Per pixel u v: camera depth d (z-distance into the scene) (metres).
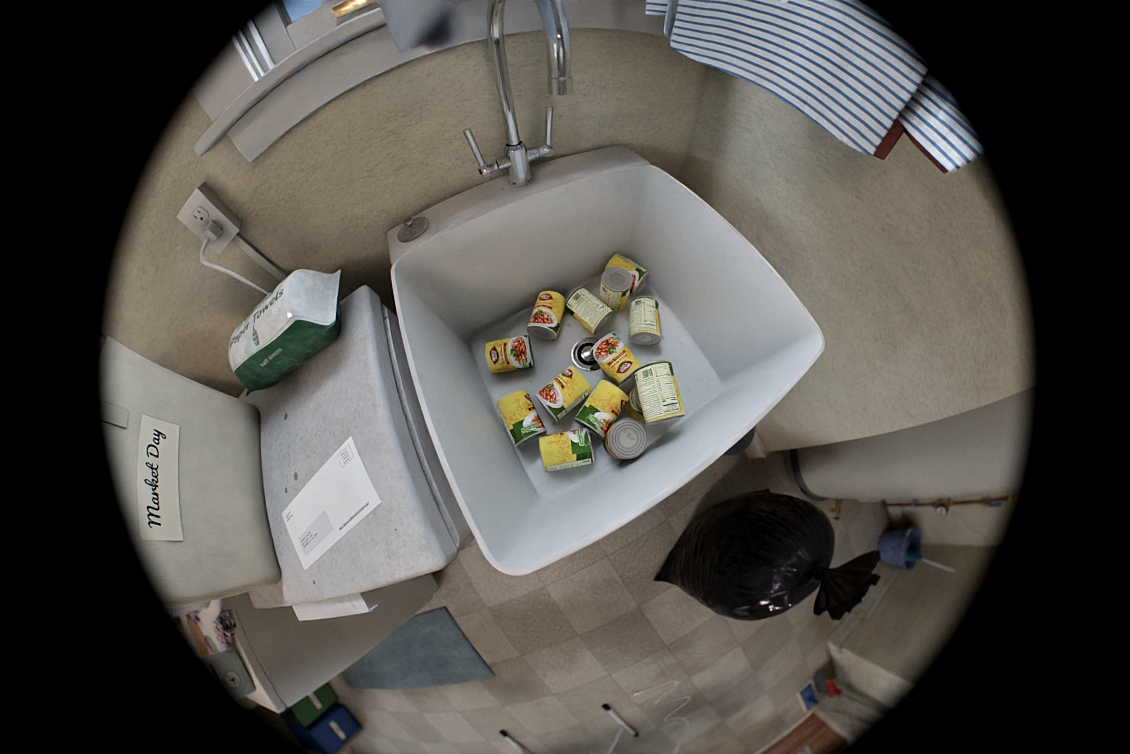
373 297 0.383
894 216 0.196
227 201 0.138
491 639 0.770
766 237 0.529
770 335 0.402
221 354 0.288
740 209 0.554
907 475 0.354
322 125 0.179
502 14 0.132
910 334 0.250
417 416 0.373
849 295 0.376
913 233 0.172
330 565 0.212
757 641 0.666
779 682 0.503
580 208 0.481
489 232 0.430
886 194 0.190
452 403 0.363
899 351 0.287
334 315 0.281
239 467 0.203
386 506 0.248
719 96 0.371
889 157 0.142
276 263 0.291
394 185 0.348
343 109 0.181
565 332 0.653
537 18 0.177
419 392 0.287
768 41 0.090
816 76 0.082
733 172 0.500
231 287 0.235
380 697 0.523
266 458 0.261
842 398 0.484
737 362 0.516
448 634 0.764
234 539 0.137
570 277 0.662
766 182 0.434
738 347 0.495
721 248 0.417
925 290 0.189
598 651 0.745
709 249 0.446
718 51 0.143
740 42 0.115
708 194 0.622
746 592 0.439
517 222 0.442
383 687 0.563
